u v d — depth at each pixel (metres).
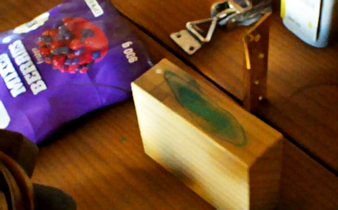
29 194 0.261
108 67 0.556
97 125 0.562
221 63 0.600
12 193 0.245
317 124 0.538
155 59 0.612
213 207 0.492
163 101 0.453
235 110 0.440
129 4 0.674
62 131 0.561
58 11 0.607
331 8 0.560
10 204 0.245
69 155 0.542
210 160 0.444
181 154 0.477
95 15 0.602
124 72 0.556
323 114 0.545
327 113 0.545
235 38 0.621
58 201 0.271
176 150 0.479
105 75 0.554
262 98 0.555
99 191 0.513
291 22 0.606
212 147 0.429
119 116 0.566
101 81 0.553
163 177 0.516
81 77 0.554
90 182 0.520
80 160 0.537
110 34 0.581
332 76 0.574
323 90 0.564
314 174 0.504
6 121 0.540
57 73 0.559
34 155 0.305
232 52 0.608
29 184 0.267
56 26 0.594
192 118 0.439
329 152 0.517
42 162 0.539
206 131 0.430
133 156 0.534
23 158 0.288
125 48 0.565
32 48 0.570
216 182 0.459
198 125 0.434
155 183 0.513
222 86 0.580
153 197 0.504
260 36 0.492
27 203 0.260
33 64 0.560
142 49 0.568
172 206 0.496
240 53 0.606
